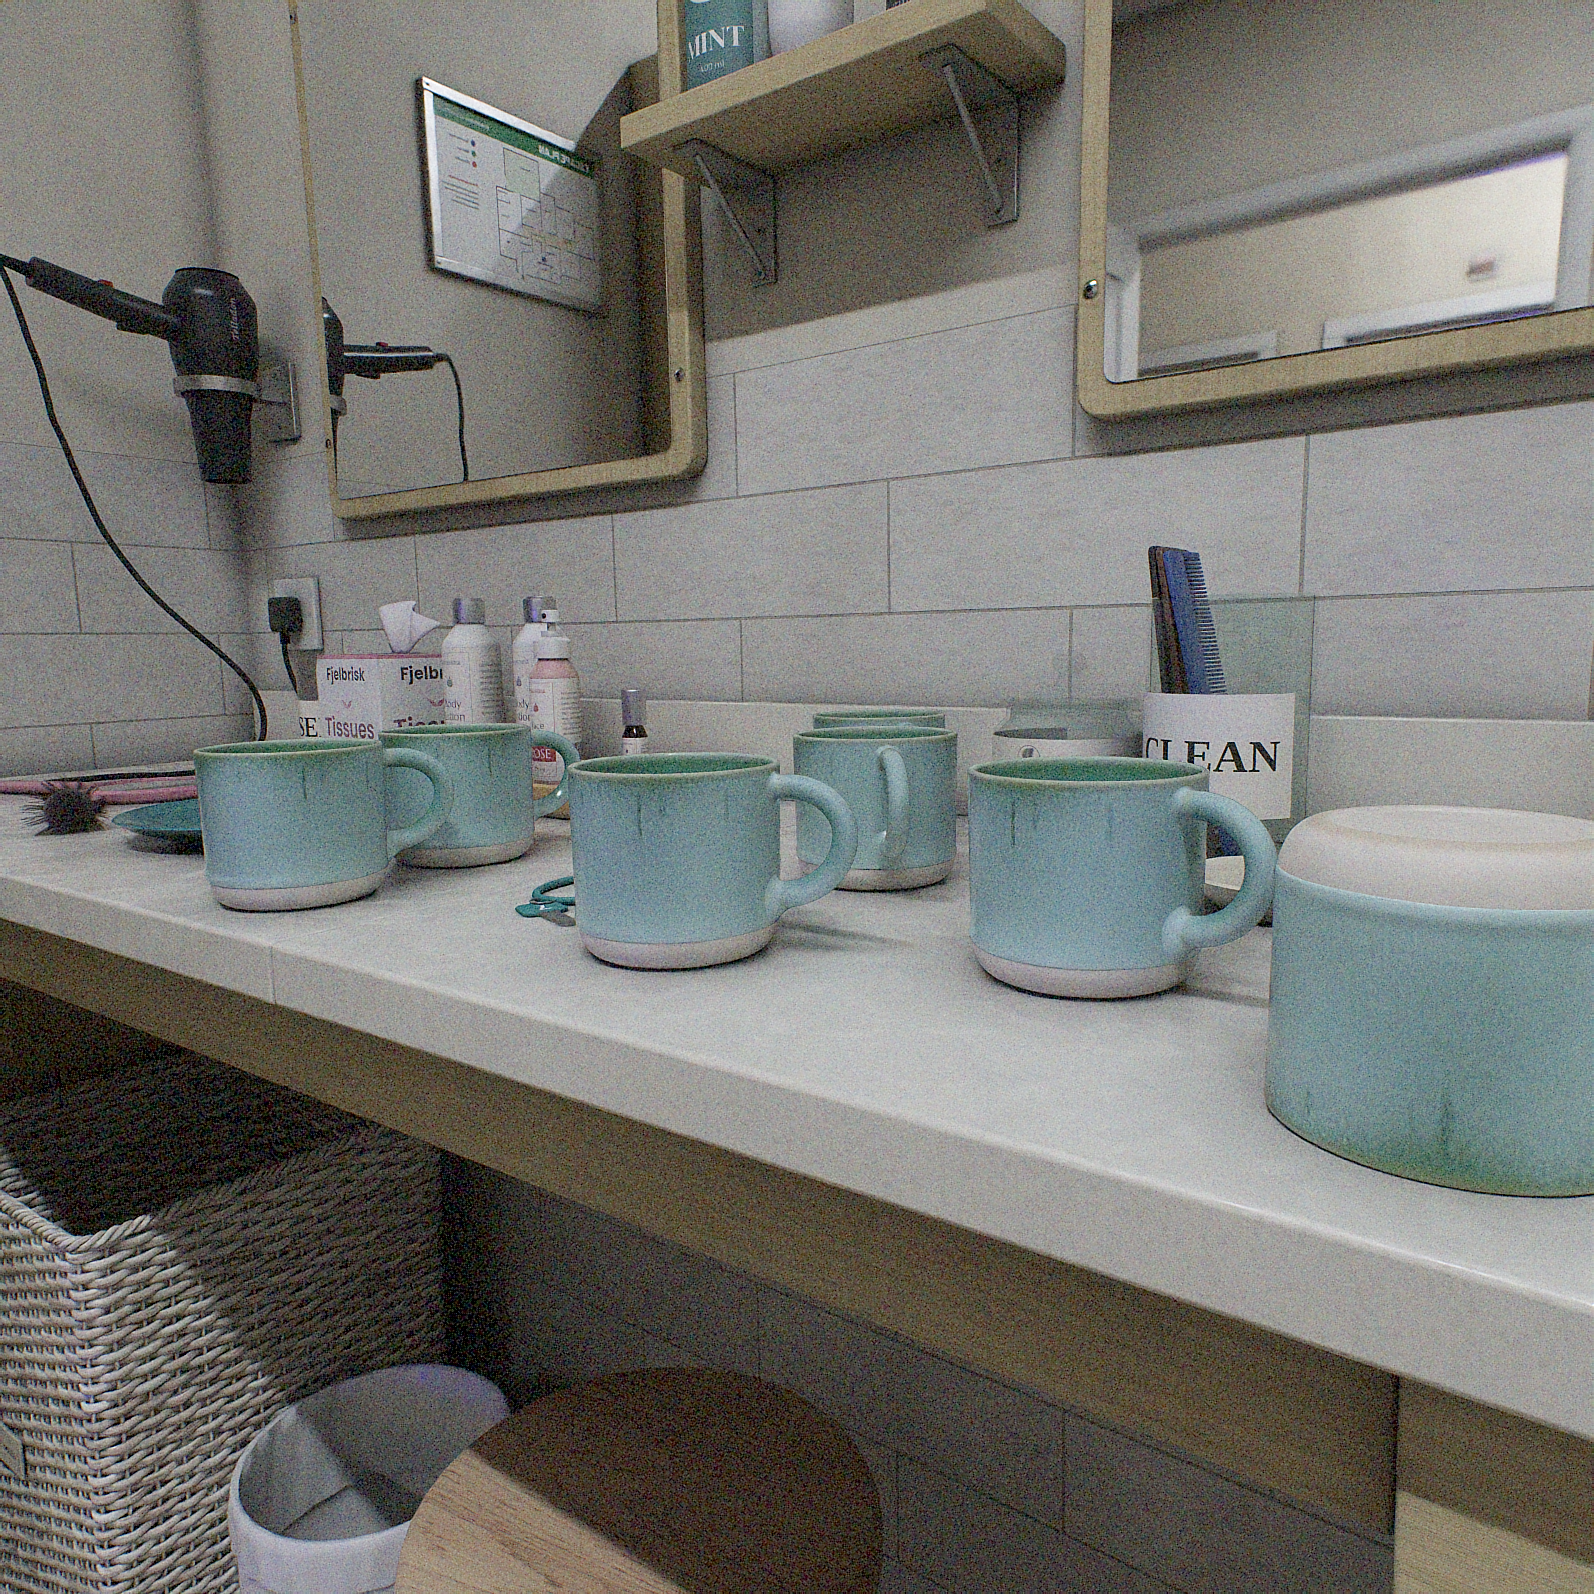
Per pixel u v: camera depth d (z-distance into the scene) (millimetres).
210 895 635
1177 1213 282
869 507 899
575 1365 1245
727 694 1008
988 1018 406
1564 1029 269
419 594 1252
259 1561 919
